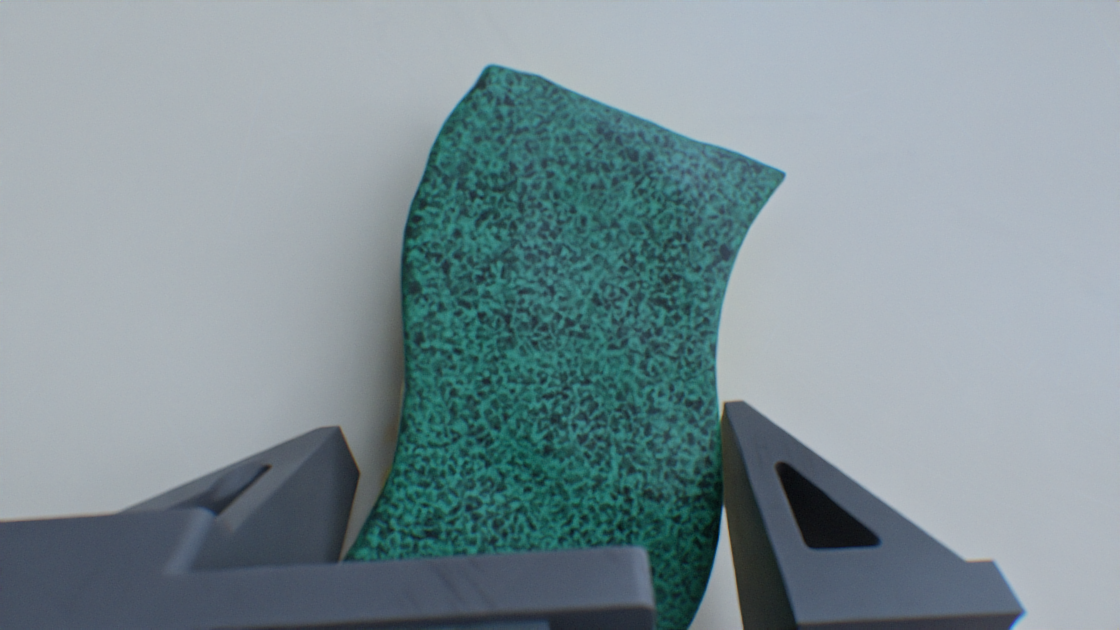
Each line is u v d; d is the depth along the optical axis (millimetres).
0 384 134
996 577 92
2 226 136
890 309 152
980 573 93
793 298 151
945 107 157
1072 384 155
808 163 153
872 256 153
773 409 148
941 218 155
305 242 141
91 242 137
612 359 120
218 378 138
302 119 143
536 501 117
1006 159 158
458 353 116
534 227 120
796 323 150
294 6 144
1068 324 156
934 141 156
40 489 133
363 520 139
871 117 155
